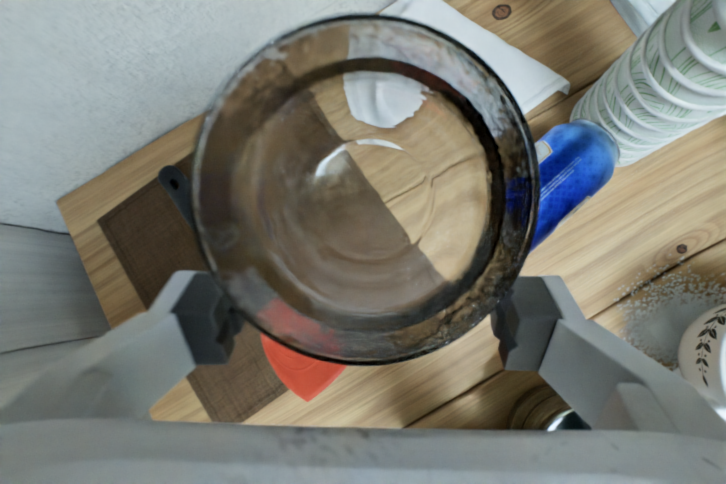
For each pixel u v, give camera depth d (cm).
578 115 35.6
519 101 38.1
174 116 39.5
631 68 27.6
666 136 30.0
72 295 43.0
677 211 36.0
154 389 8.7
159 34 30.2
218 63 36.2
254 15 33.4
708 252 35.4
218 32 33.0
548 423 26.6
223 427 5.6
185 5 29.1
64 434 5.5
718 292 34.9
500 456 5.1
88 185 40.5
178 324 8.8
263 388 36.4
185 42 32.2
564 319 8.4
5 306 35.7
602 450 5.2
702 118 26.9
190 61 34.3
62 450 5.3
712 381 27.1
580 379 8.2
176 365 9.1
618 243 36.0
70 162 37.3
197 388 36.9
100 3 26.1
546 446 5.3
